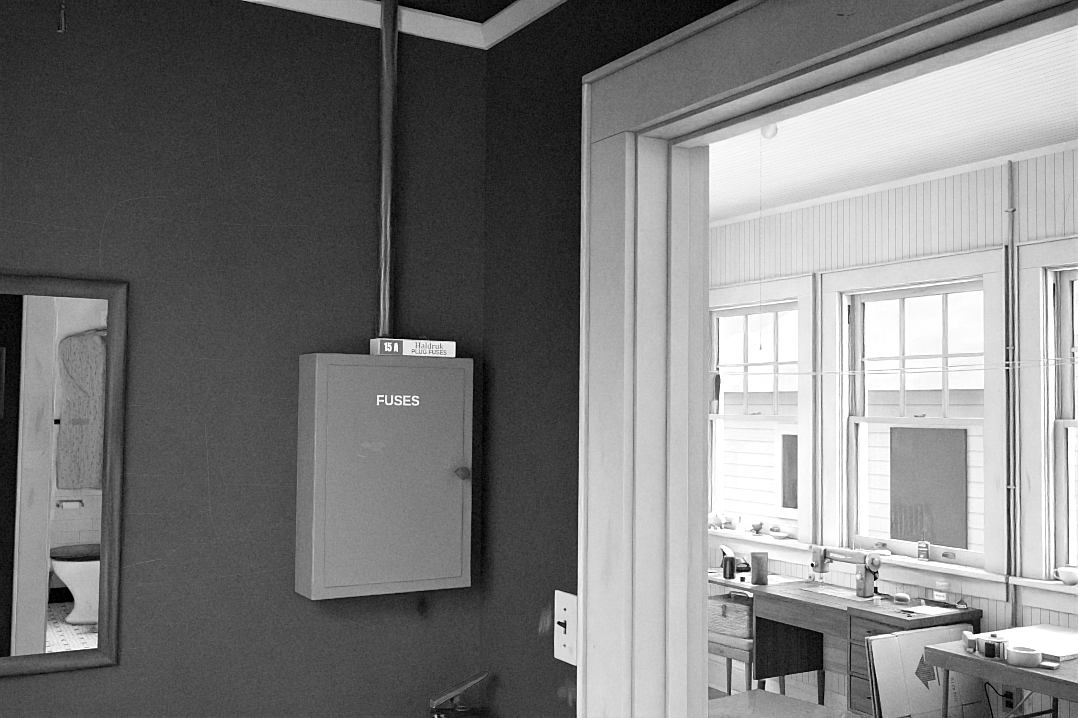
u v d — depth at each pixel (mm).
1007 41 1187
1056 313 4517
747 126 1553
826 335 5515
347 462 1832
